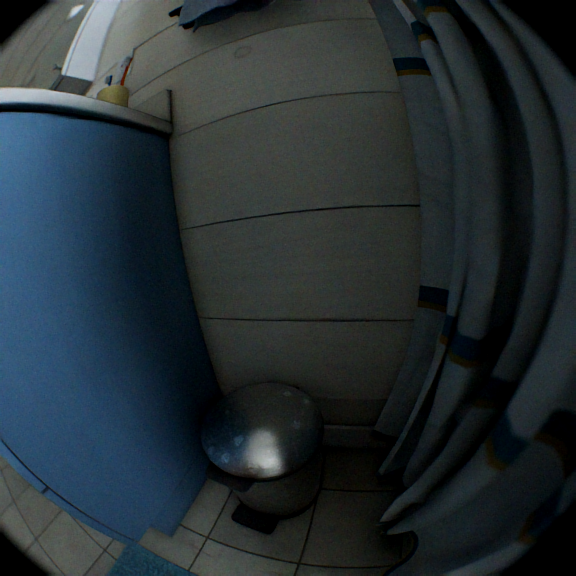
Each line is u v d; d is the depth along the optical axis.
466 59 0.067
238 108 0.308
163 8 0.209
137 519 0.197
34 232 0.151
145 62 0.298
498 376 0.101
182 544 0.229
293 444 0.265
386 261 0.332
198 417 0.438
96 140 0.209
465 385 0.175
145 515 0.218
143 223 0.325
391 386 0.401
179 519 0.288
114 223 0.269
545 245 0.062
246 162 0.340
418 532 0.157
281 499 0.269
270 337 0.440
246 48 0.255
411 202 0.289
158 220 0.358
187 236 0.420
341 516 0.297
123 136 0.254
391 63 0.208
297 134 0.302
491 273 0.134
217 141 0.339
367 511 0.294
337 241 0.345
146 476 0.261
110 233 0.264
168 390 0.364
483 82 0.071
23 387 0.122
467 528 0.075
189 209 0.398
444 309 0.282
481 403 0.114
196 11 0.168
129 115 0.242
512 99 0.072
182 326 0.421
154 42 0.270
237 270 0.413
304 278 0.381
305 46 0.233
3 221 0.107
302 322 0.409
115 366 0.263
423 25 0.087
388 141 0.267
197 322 0.470
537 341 0.074
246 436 0.277
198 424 0.434
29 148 0.114
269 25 0.222
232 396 0.372
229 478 0.231
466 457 0.141
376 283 0.348
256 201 0.359
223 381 0.528
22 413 0.110
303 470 0.261
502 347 0.166
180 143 0.357
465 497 0.079
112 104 0.203
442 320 0.278
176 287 0.409
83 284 0.224
